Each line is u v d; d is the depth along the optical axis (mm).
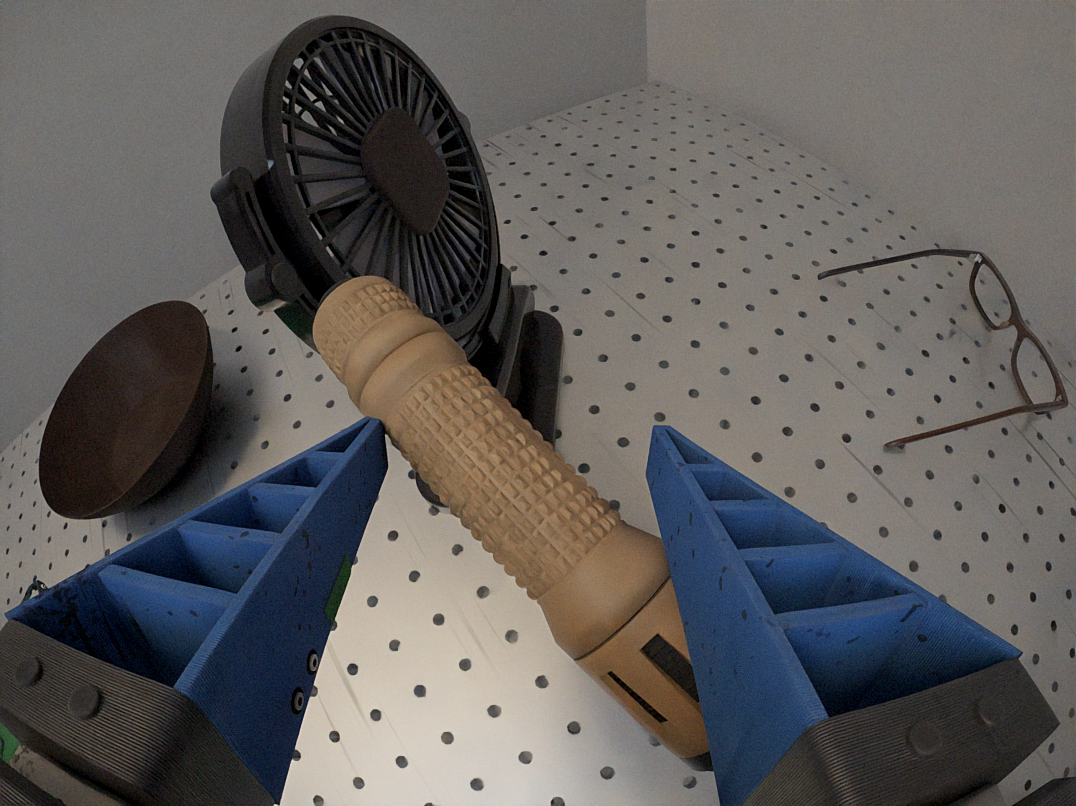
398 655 217
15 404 373
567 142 446
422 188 192
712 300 314
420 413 105
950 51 250
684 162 409
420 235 193
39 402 396
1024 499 207
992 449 228
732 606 62
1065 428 223
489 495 100
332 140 150
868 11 291
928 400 254
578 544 95
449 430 103
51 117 248
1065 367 247
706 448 258
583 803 171
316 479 93
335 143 153
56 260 331
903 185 374
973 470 224
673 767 176
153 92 302
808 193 372
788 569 66
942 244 327
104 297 392
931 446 238
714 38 459
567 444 270
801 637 53
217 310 377
